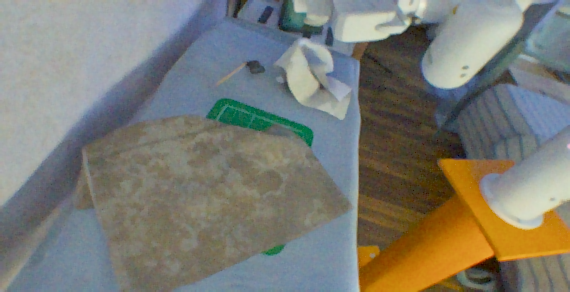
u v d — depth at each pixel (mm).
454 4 371
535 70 3346
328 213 403
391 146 1898
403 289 854
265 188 401
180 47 651
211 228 348
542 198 521
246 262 337
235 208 372
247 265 335
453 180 609
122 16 421
